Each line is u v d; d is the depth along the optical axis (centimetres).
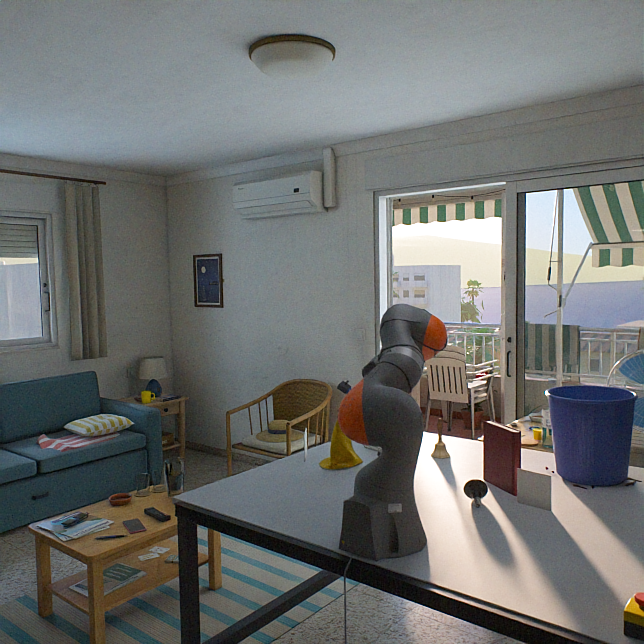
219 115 357.8
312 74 263.6
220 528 198.9
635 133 322.7
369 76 293.0
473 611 144.6
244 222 511.3
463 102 340.1
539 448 293.3
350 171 440.1
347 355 452.6
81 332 500.2
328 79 296.3
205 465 524.0
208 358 551.5
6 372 467.6
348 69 282.7
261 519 196.7
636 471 238.3
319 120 372.9
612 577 156.1
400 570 161.2
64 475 412.8
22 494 391.7
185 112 350.3
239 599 303.7
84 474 423.8
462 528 187.2
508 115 361.4
